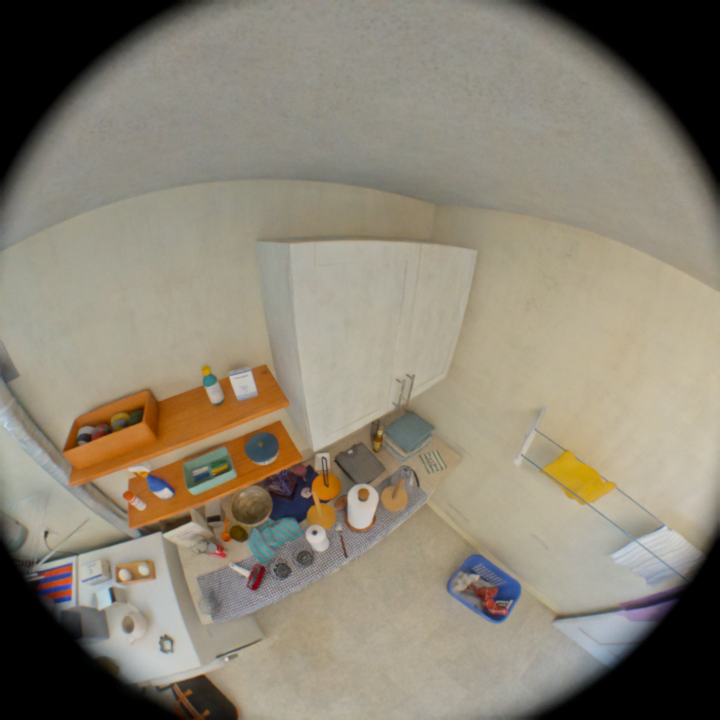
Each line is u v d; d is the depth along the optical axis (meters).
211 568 0.645
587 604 0.473
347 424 0.839
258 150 0.290
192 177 0.347
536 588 0.876
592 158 0.120
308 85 0.121
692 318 0.214
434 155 0.316
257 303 0.714
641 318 0.395
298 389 0.651
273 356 0.819
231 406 0.634
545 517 0.859
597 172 0.141
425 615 0.965
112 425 0.410
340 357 0.653
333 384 0.688
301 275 0.454
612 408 0.546
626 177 0.106
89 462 0.321
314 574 0.723
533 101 0.085
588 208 0.288
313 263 0.457
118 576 0.363
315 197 0.644
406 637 0.822
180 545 0.645
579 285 0.578
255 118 0.173
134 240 0.373
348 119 0.205
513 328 0.875
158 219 0.393
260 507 0.967
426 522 1.673
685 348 0.253
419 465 1.270
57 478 0.277
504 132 0.164
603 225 0.336
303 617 0.945
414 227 0.967
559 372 0.737
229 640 0.468
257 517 0.915
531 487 0.936
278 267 0.491
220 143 0.222
